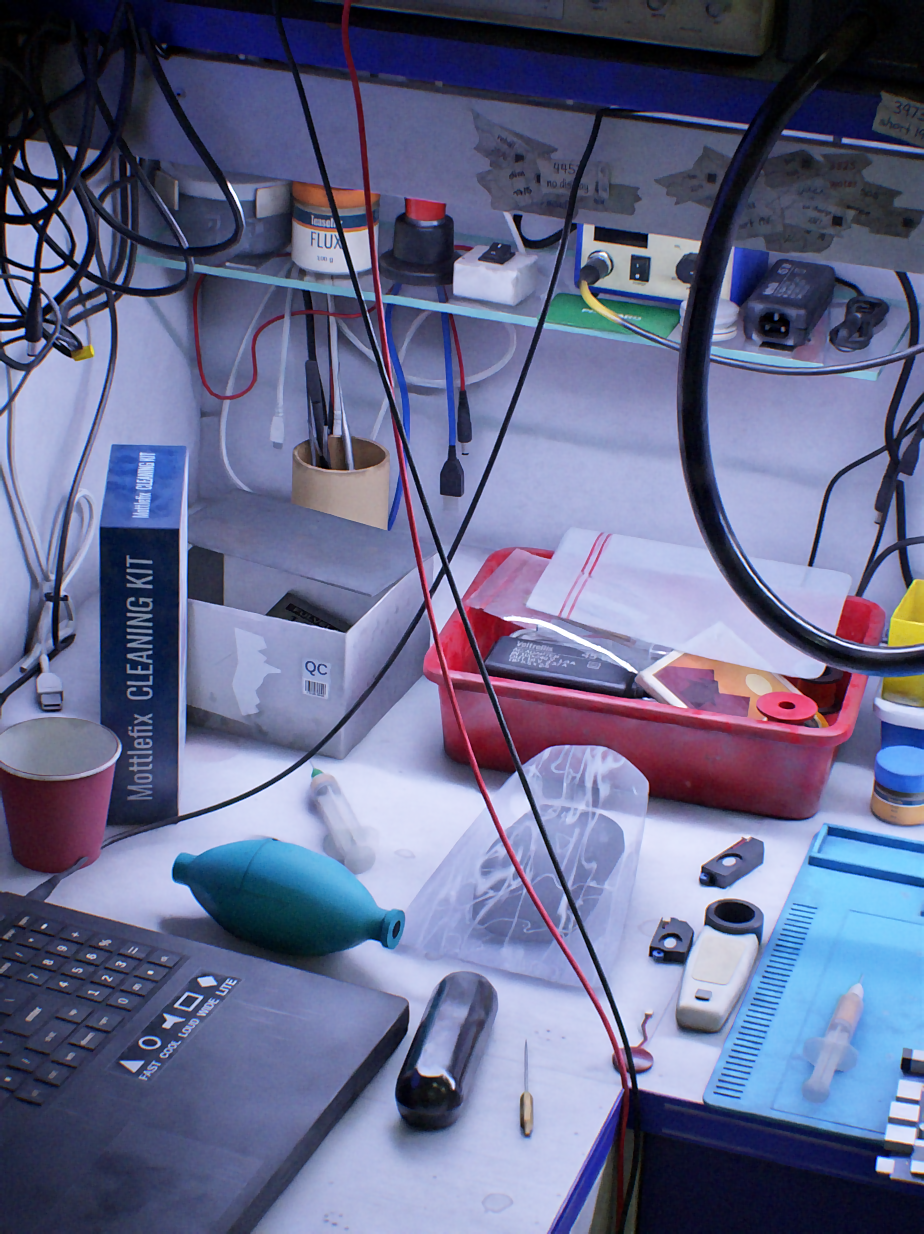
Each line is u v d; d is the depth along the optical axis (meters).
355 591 1.838
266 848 1.616
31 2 1.702
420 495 1.565
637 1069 1.533
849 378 1.975
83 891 1.672
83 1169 1.407
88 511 1.986
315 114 1.678
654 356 2.014
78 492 1.939
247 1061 1.493
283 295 2.088
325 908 1.594
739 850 1.729
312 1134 1.451
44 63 1.721
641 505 2.062
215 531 1.905
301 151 1.690
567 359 2.036
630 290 1.899
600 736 1.784
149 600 1.677
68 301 1.888
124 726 1.711
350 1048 1.507
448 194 1.671
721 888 1.707
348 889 1.601
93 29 1.663
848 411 1.985
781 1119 1.500
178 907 1.661
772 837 1.762
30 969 1.557
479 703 1.795
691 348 1.595
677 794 1.791
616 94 1.610
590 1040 1.561
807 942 1.653
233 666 1.826
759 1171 1.526
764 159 1.544
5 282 1.758
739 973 1.600
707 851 1.744
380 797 1.784
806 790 1.767
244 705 1.834
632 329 1.830
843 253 1.610
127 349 1.999
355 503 1.996
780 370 1.770
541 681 1.842
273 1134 1.438
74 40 1.687
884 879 1.718
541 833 1.541
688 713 1.753
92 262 1.920
